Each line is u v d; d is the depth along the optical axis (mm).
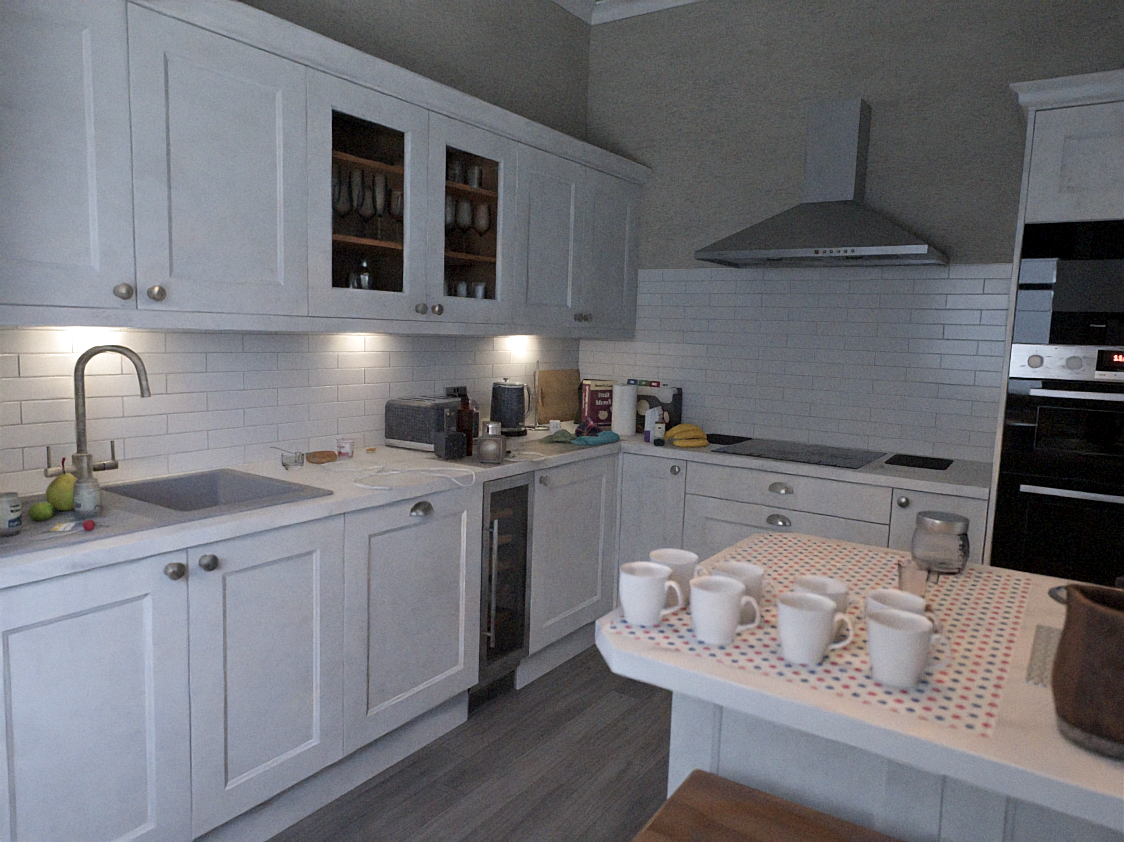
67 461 2157
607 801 2342
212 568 1817
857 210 3159
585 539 3276
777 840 1181
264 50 2169
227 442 2552
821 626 1142
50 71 1746
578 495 3197
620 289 3899
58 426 2130
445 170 2794
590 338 4199
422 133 2678
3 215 1697
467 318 2957
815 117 3302
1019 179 3062
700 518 3235
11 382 2029
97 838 1698
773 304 3631
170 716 1800
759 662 1161
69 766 1635
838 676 1123
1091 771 899
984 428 3188
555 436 3356
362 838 2138
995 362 3148
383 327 2618
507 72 3550
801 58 3485
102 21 1816
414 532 2421
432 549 2496
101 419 2222
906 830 1269
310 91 2294
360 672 2276
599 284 3731
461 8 3269
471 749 2602
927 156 3235
